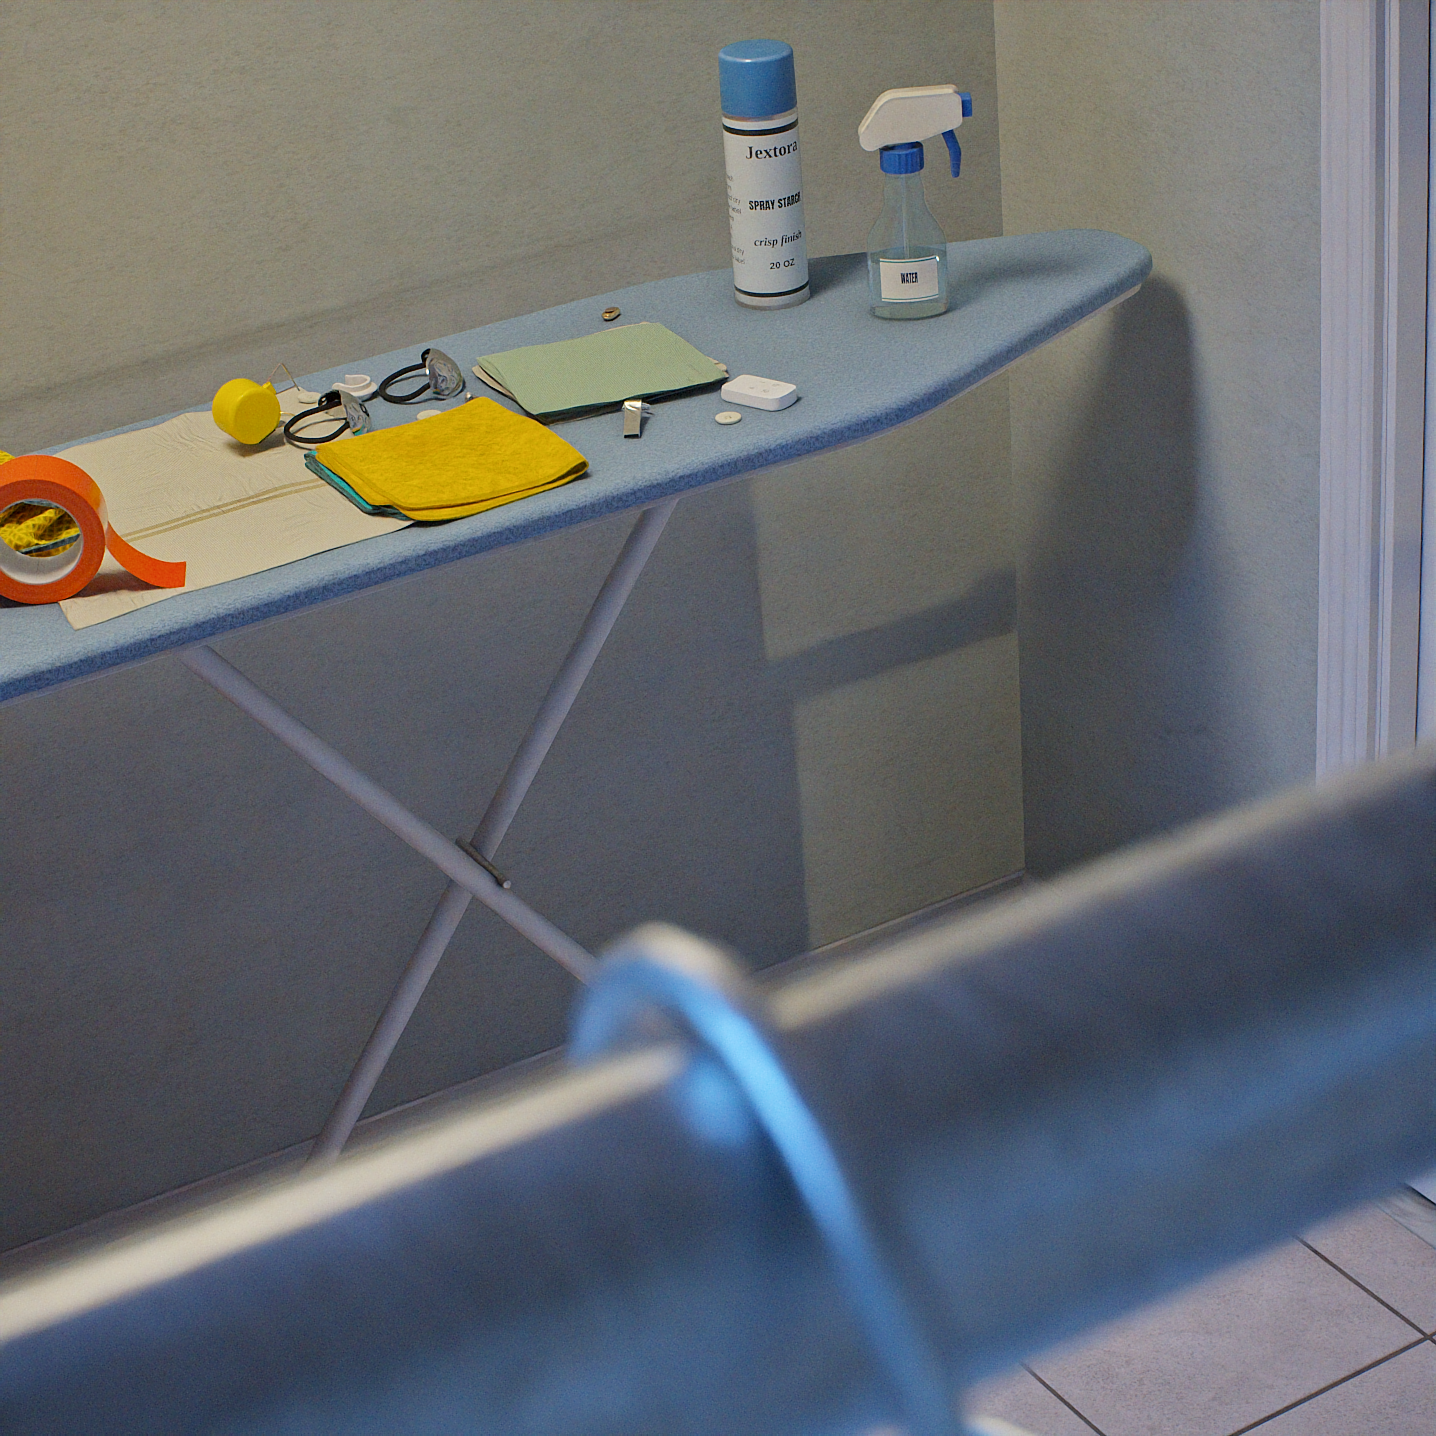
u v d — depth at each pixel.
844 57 2.908
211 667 2.470
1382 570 2.718
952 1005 0.172
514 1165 0.161
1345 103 2.553
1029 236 2.844
